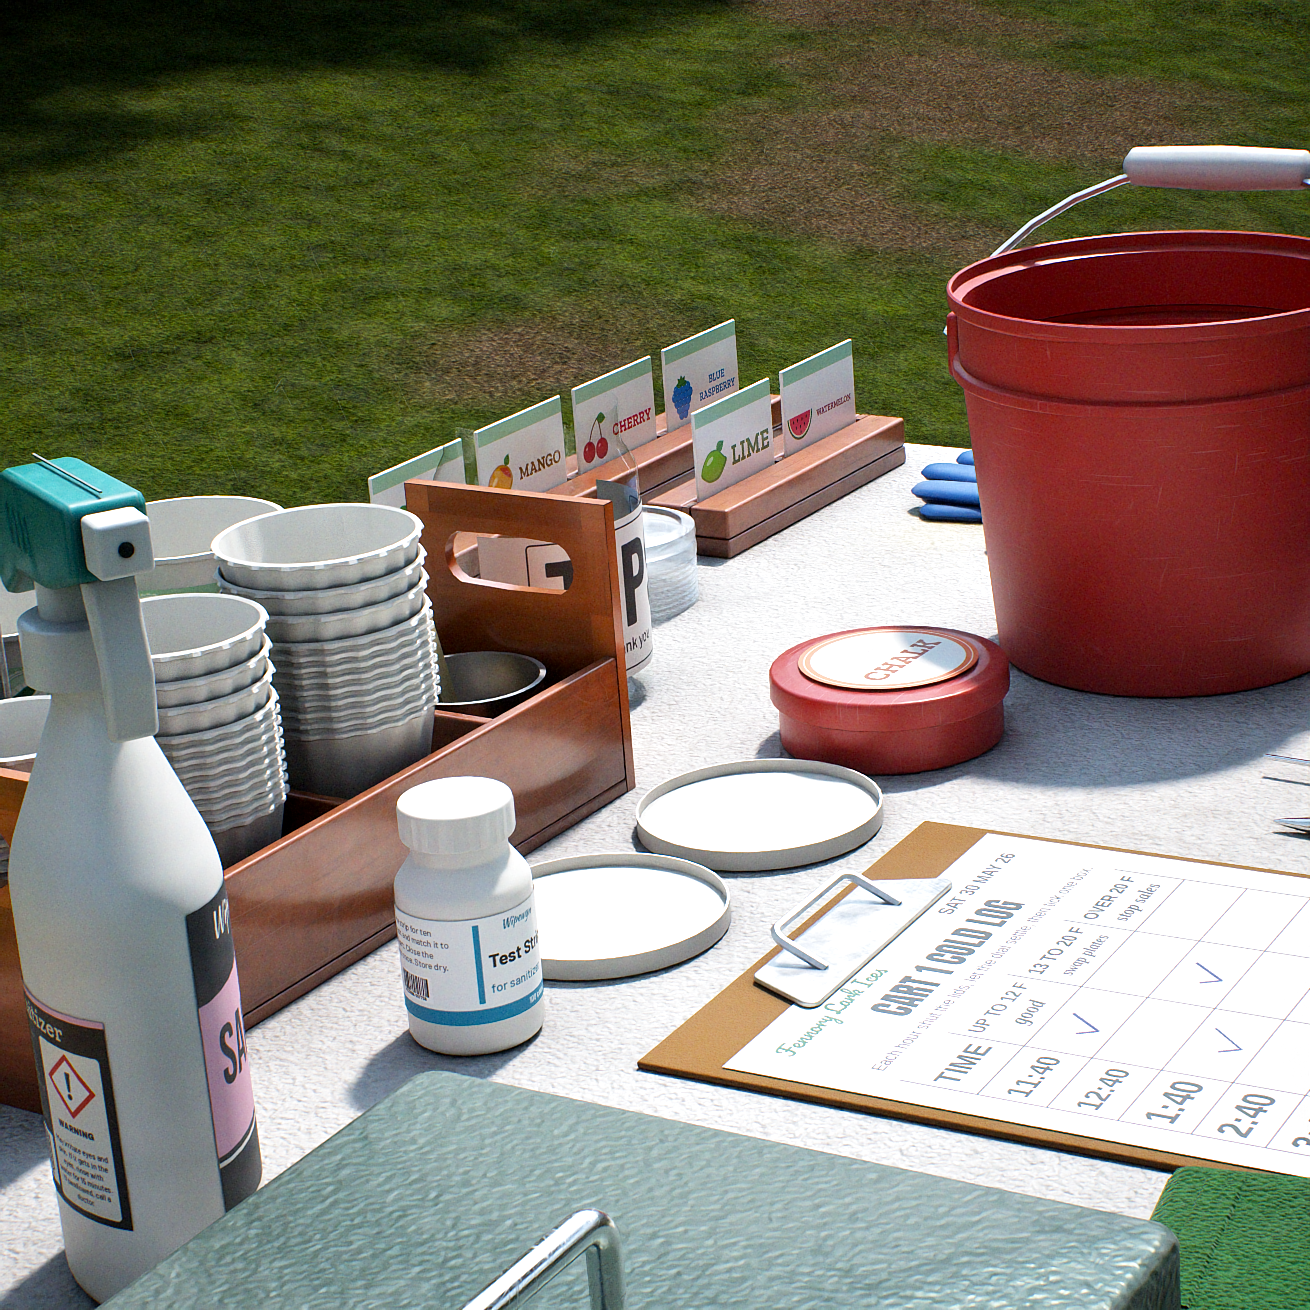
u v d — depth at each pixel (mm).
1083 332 1311
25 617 898
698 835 1254
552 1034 1102
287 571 1167
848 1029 1080
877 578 1563
